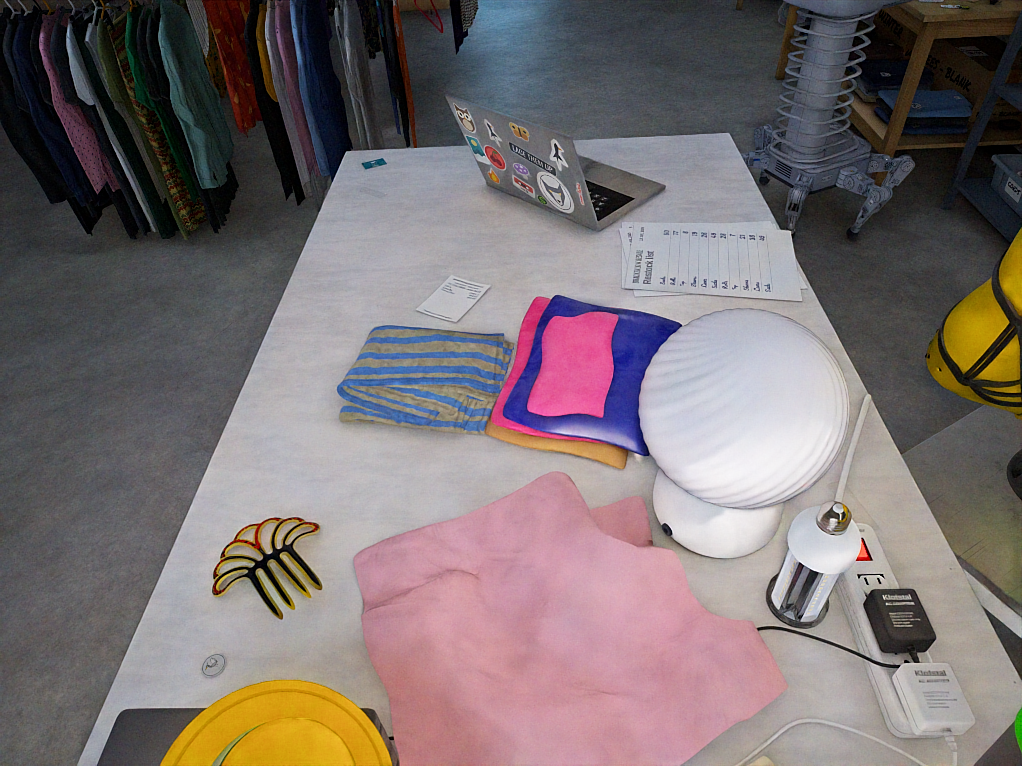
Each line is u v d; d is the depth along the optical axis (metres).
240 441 0.921
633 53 4.644
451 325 1.082
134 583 1.810
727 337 0.614
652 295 1.108
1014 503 0.992
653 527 0.784
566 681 0.652
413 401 0.925
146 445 2.181
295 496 0.847
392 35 2.481
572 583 0.682
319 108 2.587
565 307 0.997
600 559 0.683
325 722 0.497
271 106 2.641
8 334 2.664
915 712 0.572
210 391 2.353
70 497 2.040
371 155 1.562
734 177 1.389
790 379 0.586
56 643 1.696
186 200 2.961
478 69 4.582
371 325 1.094
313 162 2.777
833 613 0.697
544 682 0.652
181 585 0.763
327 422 0.938
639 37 4.886
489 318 1.090
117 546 1.900
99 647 1.682
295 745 0.432
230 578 0.766
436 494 0.837
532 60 4.654
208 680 0.681
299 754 0.429
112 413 2.299
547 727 0.602
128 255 3.053
